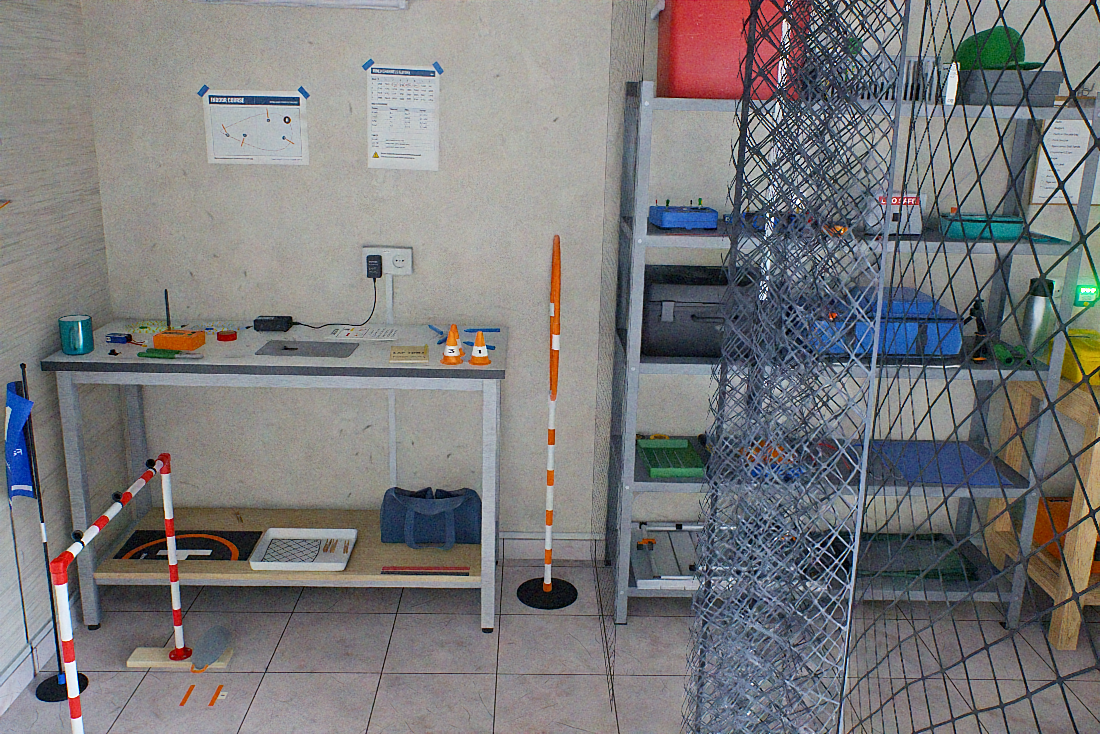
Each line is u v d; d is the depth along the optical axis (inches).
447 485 125.93
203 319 119.22
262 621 112.05
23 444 92.15
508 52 111.72
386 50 111.33
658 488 109.07
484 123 113.78
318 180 115.06
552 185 115.91
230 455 124.06
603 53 112.01
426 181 115.41
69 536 108.78
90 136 112.10
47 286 102.69
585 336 121.03
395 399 122.61
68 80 106.61
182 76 111.54
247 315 119.22
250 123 113.10
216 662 102.87
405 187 115.53
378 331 115.08
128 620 111.59
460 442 124.39
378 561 111.72
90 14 109.53
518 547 128.05
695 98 100.97
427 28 110.80
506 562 127.45
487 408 103.47
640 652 107.92
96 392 114.81
